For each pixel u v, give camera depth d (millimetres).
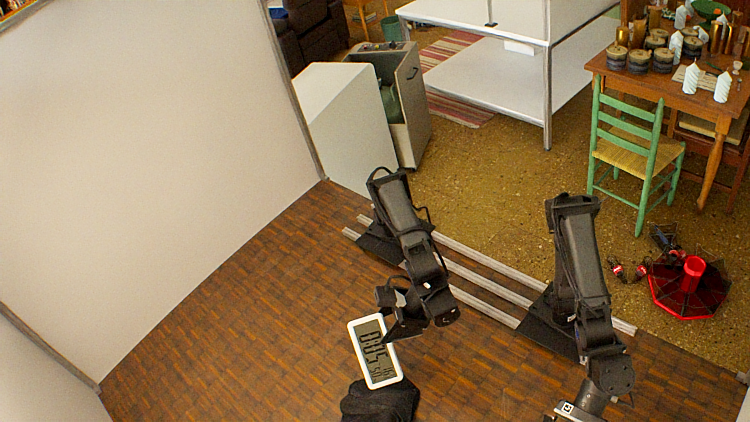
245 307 1314
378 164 2611
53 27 721
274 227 1541
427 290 969
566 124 3366
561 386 1140
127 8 865
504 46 3771
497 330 1253
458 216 2770
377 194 1048
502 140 3255
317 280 1380
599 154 2419
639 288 2386
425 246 958
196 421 1061
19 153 751
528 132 3310
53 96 785
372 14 4417
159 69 1013
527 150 3170
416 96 2868
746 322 2218
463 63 3587
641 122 3370
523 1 3023
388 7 5227
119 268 1099
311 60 3980
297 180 1603
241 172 1382
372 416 1068
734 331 2189
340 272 1399
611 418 1078
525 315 1283
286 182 1563
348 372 1173
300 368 1179
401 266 1399
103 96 903
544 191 2891
